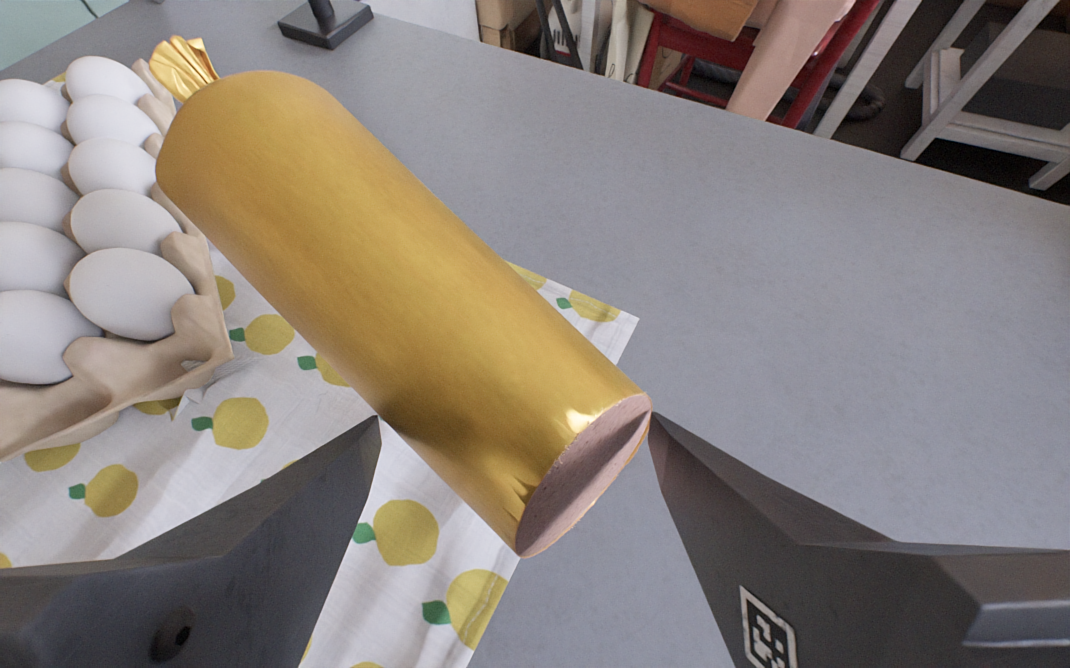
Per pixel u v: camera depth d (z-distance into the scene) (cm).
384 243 9.8
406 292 9.6
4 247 20.4
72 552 19.0
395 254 9.8
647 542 18.4
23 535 19.4
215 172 10.2
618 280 24.9
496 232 27.0
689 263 25.3
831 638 6.3
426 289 9.7
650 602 17.4
